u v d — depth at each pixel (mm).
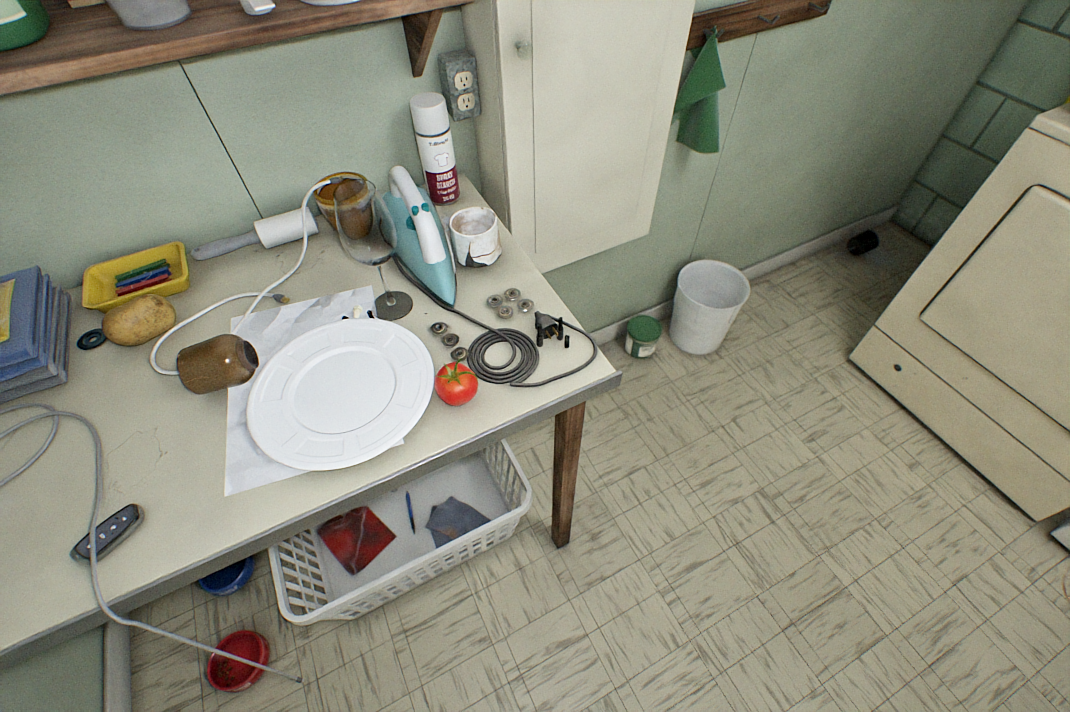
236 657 790
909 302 1558
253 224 996
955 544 1455
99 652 1233
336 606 1115
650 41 938
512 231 1114
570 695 1246
